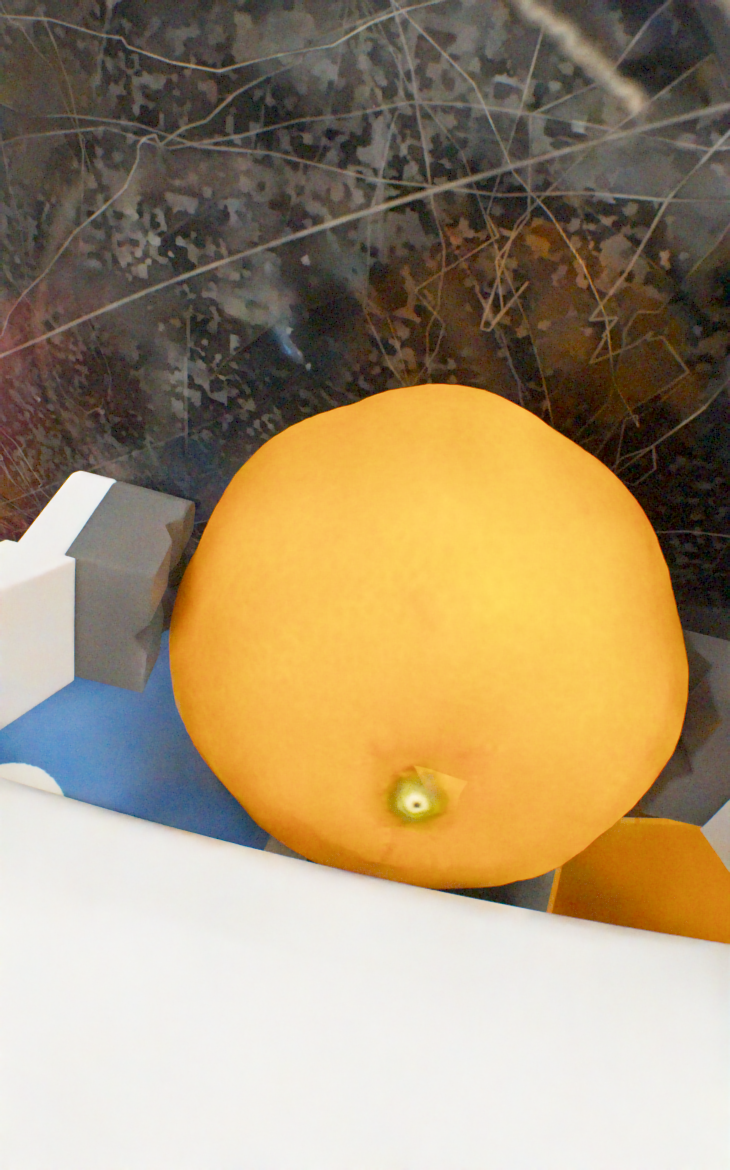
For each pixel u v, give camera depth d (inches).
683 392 3.17
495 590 2.31
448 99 2.75
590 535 2.48
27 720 5.38
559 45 2.45
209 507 5.14
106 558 2.83
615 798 2.54
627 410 3.36
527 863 2.68
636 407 3.33
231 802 5.00
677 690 2.65
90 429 5.10
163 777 5.10
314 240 3.44
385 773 2.51
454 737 2.44
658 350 3.09
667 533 3.72
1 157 3.80
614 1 2.28
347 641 2.40
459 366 3.59
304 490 2.67
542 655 2.33
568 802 2.47
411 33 2.63
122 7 2.97
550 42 2.46
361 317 3.63
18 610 2.66
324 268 3.52
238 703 2.64
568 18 2.37
